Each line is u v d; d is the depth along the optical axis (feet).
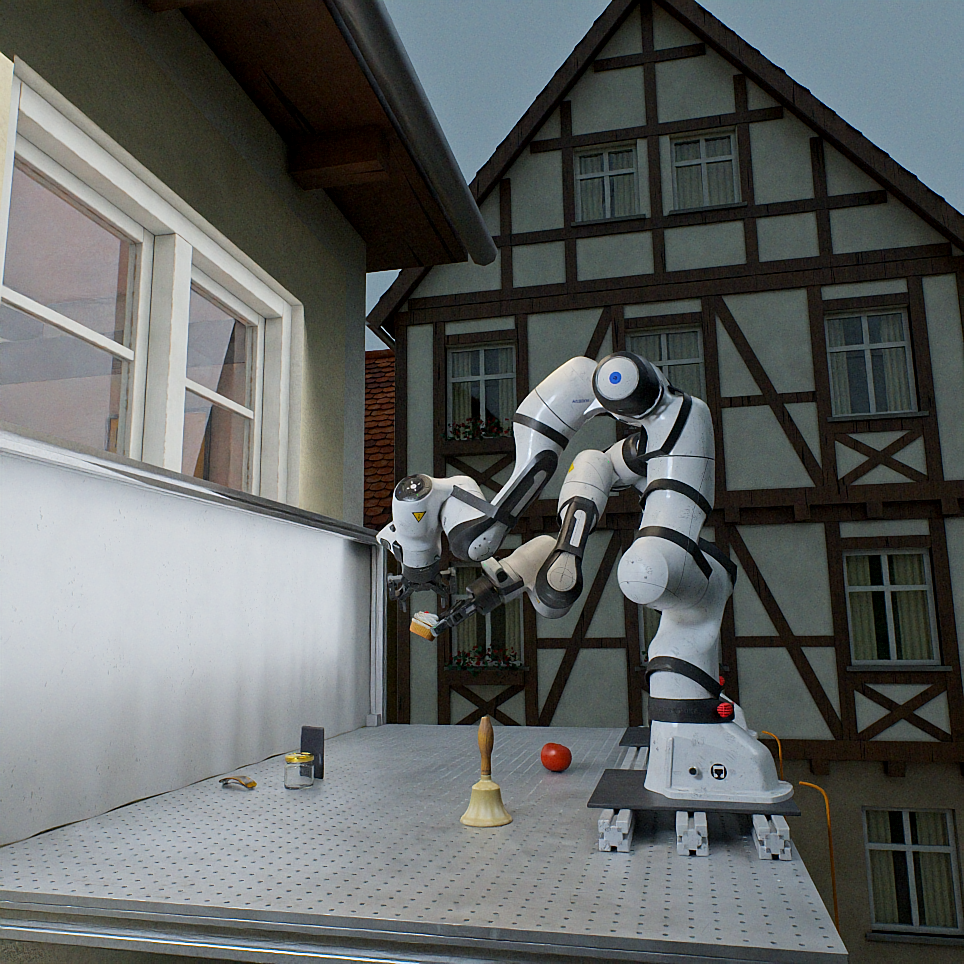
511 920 2.805
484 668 31.864
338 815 4.394
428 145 8.418
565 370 4.743
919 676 28.662
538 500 32.189
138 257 6.449
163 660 5.147
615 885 3.163
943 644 28.627
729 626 30.307
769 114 32.665
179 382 6.496
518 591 5.909
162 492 5.100
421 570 5.220
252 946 2.995
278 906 2.977
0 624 3.953
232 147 7.257
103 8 5.600
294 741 6.764
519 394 33.106
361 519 9.895
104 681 4.585
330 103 7.827
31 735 4.070
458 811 4.450
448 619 5.687
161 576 5.178
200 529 5.612
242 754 6.007
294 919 2.915
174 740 5.183
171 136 6.328
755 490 30.411
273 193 8.008
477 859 3.538
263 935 2.970
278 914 2.932
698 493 4.308
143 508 5.039
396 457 33.856
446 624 5.703
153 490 5.015
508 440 32.179
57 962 4.751
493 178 33.807
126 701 4.796
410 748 6.743
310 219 8.854
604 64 34.634
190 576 5.454
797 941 2.589
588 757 6.174
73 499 4.473
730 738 4.060
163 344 6.413
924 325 30.051
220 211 6.996
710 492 4.365
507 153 33.849
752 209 32.194
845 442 30.063
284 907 2.966
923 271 30.336
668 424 4.397
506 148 33.896
